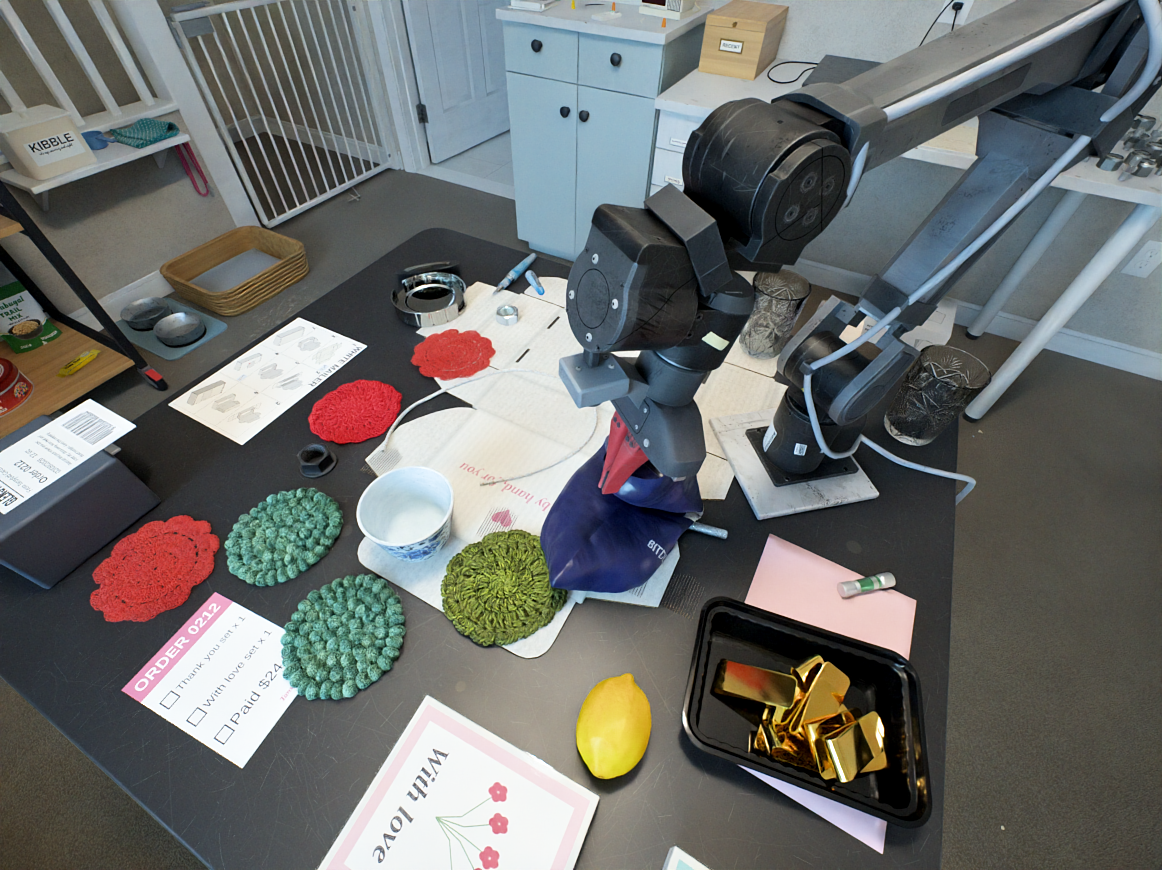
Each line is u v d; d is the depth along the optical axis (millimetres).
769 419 620
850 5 1571
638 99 1622
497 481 557
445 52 2619
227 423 610
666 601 479
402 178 2758
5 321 1505
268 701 415
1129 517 1431
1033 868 926
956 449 612
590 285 284
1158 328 1735
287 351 698
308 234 2344
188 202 1971
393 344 714
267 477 560
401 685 426
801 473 560
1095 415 1694
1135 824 972
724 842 363
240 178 2710
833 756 355
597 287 279
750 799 380
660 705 420
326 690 413
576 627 461
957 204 408
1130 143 1231
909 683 404
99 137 1606
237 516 527
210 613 460
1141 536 1391
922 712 386
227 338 1846
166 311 1874
